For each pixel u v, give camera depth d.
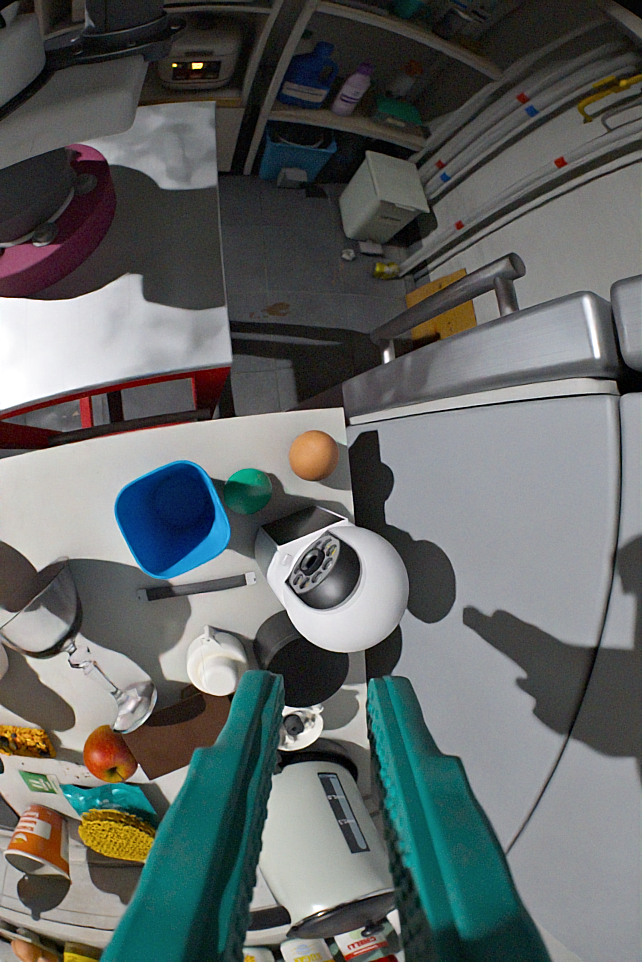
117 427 0.348
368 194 0.916
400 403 0.348
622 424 0.136
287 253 1.106
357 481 0.472
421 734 0.062
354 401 0.441
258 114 0.898
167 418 0.366
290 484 0.322
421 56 0.525
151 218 0.243
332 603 0.188
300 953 0.171
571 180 0.492
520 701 0.224
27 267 0.178
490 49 0.354
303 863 0.206
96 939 0.115
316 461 0.273
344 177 1.123
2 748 0.225
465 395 0.265
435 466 0.307
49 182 0.137
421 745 0.058
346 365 1.236
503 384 0.218
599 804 0.128
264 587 0.326
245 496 0.288
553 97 0.316
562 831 0.151
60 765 0.264
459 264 1.021
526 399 0.211
